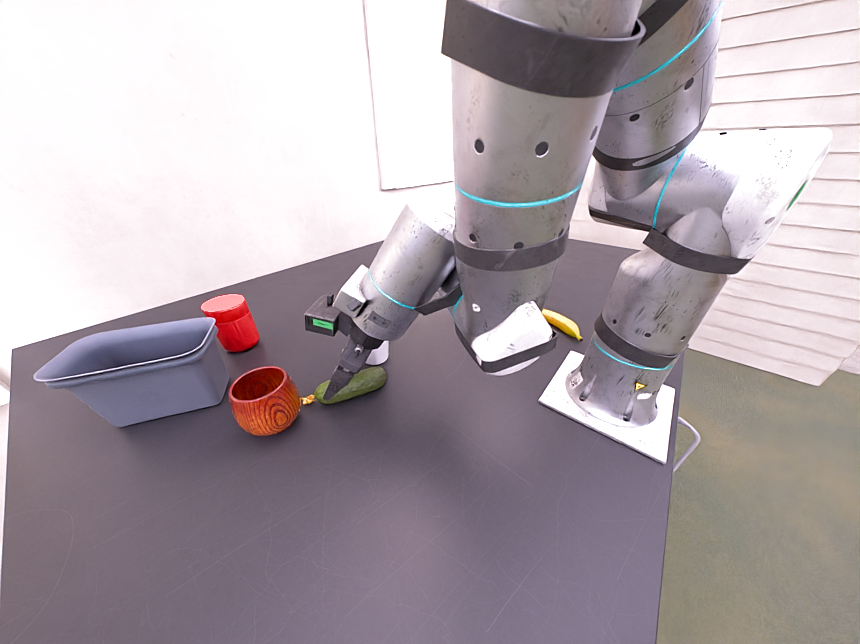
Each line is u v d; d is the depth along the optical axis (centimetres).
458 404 54.4
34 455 45.9
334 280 105.0
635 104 25.4
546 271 26.0
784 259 165.6
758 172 28.4
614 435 47.5
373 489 41.0
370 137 132.7
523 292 26.9
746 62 145.4
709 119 160.6
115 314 87.0
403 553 34.6
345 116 120.4
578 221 223.6
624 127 27.7
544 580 32.4
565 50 13.6
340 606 30.7
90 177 74.6
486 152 18.3
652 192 35.2
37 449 46.8
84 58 68.1
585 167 19.8
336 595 31.4
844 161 140.4
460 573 33.0
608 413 49.4
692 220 33.2
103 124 73.3
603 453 45.7
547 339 33.5
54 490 41.2
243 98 92.8
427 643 28.4
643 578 32.6
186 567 33.6
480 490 40.8
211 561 34.0
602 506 39.0
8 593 31.8
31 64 63.3
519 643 28.4
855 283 154.1
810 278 162.9
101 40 69.0
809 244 157.6
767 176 28.0
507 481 41.9
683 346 42.0
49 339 73.3
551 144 17.1
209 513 38.5
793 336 177.0
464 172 20.7
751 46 142.8
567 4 12.7
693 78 24.1
